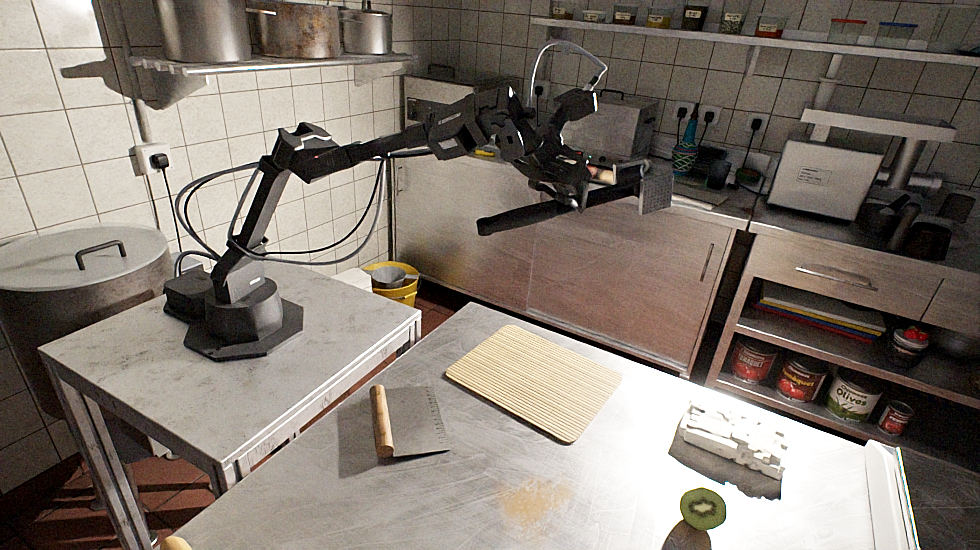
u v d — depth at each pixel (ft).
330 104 7.116
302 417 2.733
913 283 5.337
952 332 5.924
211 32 4.583
